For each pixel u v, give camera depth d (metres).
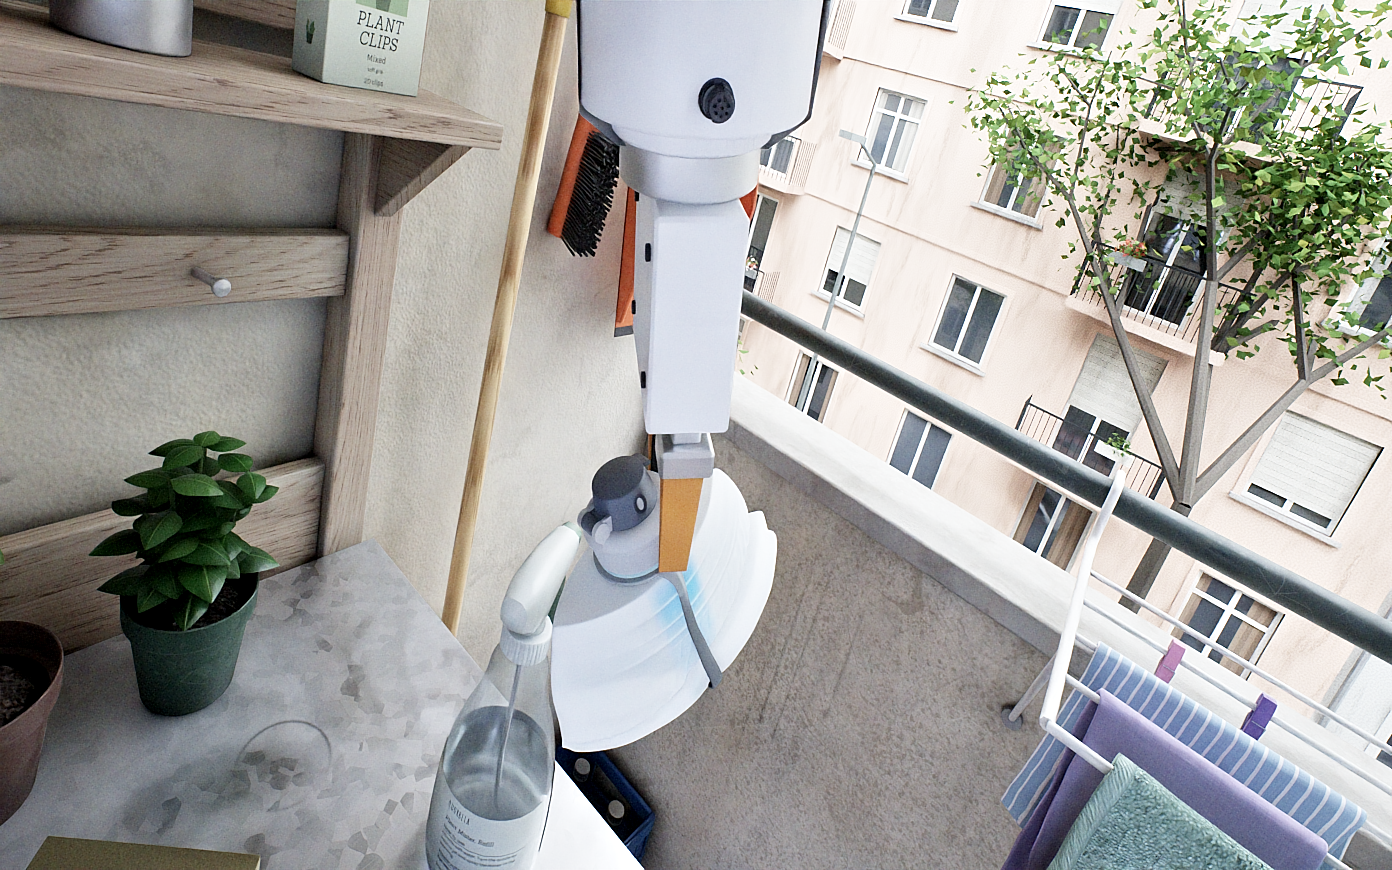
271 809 0.475
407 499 0.822
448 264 0.749
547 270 0.875
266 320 0.612
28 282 0.444
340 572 0.678
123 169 0.492
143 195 0.507
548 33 0.671
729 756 1.156
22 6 0.386
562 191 0.812
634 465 0.337
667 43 0.209
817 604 1.031
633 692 0.337
